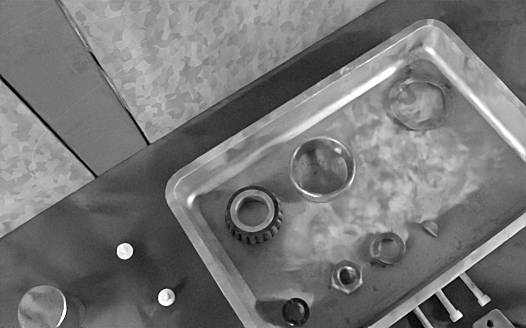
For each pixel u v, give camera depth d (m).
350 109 0.472
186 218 0.418
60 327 0.390
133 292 0.430
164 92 0.428
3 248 0.452
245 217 0.444
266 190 0.433
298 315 0.413
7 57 0.311
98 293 0.432
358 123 0.467
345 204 0.442
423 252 0.423
